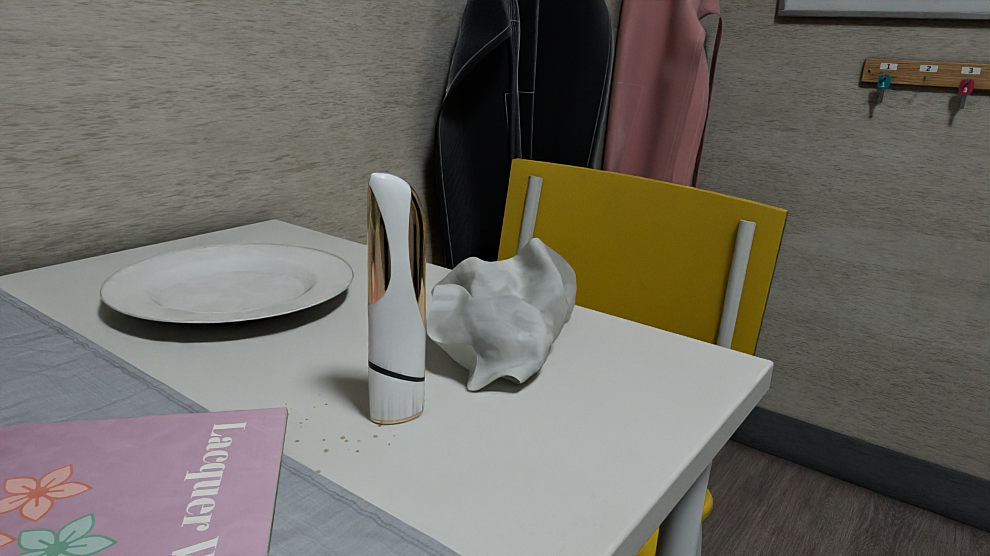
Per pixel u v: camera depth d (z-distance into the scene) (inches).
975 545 57.12
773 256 29.38
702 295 32.43
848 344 62.11
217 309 22.00
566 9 43.55
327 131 35.41
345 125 36.27
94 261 26.49
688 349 21.08
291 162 34.04
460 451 15.38
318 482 14.01
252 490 13.26
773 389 67.20
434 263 44.80
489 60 40.94
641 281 35.02
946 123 53.96
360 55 36.04
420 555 12.16
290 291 23.78
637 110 59.78
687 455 15.61
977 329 55.95
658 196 34.08
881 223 58.27
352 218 38.14
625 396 18.10
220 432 15.11
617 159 59.98
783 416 67.00
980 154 53.14
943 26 52.64
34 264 25.76
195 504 12.80
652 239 34.44
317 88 34.31
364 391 17.77
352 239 38.49
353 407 16.99
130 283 22.54
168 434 14.95
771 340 66.19
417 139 40.92
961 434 58.42
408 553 12.20
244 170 32.03
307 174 34.99
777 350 66.07
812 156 60.23
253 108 31.68
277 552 12.08
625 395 18.16
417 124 40.64
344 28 34.82
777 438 67.88
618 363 19.96
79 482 13.27
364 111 37.11
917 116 54.98
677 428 16.70
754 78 61.56
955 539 57.73
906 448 61.27
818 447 65.68
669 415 17.27
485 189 43.77
